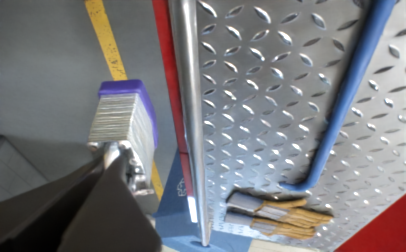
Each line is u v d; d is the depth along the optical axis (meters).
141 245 0.074
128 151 0.147
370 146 0.595
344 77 0.469
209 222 1.134
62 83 2.501
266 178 0.779
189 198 1.021
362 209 0.822
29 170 4.037
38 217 0.088
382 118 0.526
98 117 0.151
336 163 0.665
